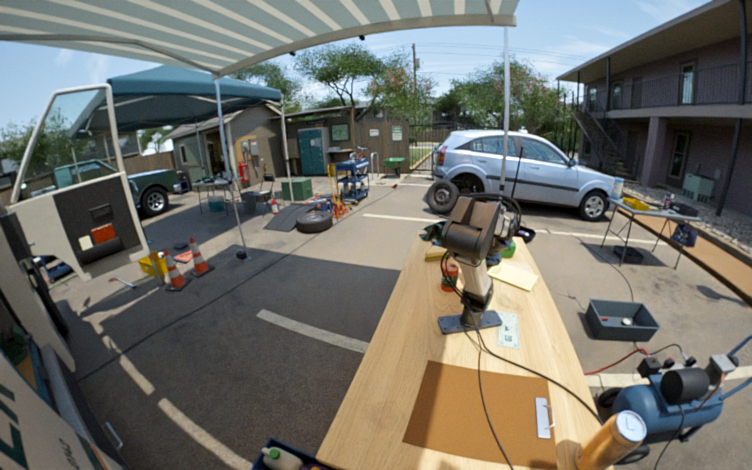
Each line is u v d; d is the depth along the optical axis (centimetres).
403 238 334.7
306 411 114.5
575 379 44.2
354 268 265.8
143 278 236.1
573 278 215.4
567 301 184.6
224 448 86.6
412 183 674.0
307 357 152.9
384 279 243.8
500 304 75.7
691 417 46.4
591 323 149.3
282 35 155.0
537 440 33.4
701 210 331.9
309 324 184.5
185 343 152.6
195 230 395.1
